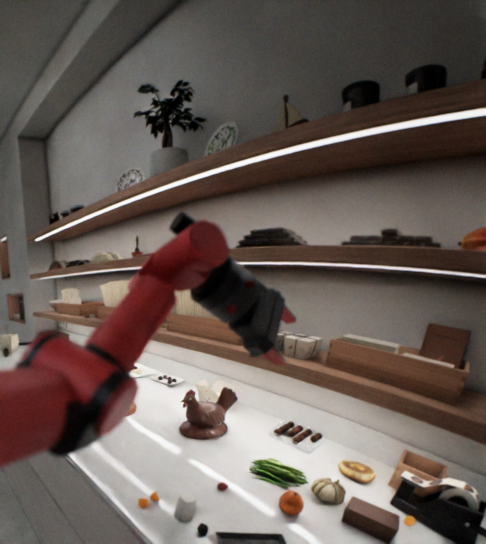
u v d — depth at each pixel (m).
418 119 0.244
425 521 0.409
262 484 0.668
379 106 0.280
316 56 0.441
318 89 0.489
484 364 0.361
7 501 2.047
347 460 0.684
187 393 0.888
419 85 0.223
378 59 0.322
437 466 0.480
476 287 0.345
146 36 0.889
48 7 0.870
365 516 0.451
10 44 1.120
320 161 0.524
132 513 0.648
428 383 0.392
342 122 0.353
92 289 2.052
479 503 0.317
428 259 0.315
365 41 0.320
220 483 0.670
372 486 0.566
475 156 0.253
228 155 0.627
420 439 0.531
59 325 2.743
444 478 0.429
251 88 0.658
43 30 1.026
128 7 0.744
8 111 1.844
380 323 0.590
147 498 0.689
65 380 0.297
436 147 0.291
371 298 0.596
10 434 0.221
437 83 0.201
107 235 1.720
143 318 0.343
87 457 0.884
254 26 0.528
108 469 0.818
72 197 1.949
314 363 0.652
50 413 0.259
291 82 0.542
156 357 1.593
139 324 0.342
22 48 1.160
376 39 0.297
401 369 0.443
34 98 1.579
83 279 2.129
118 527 0.721
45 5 0.857
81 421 0.281
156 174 0.971
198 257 0.319
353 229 0.582
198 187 0.896
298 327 0.841
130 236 1.532
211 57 0.712
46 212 2.339
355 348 0.536
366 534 0.449
